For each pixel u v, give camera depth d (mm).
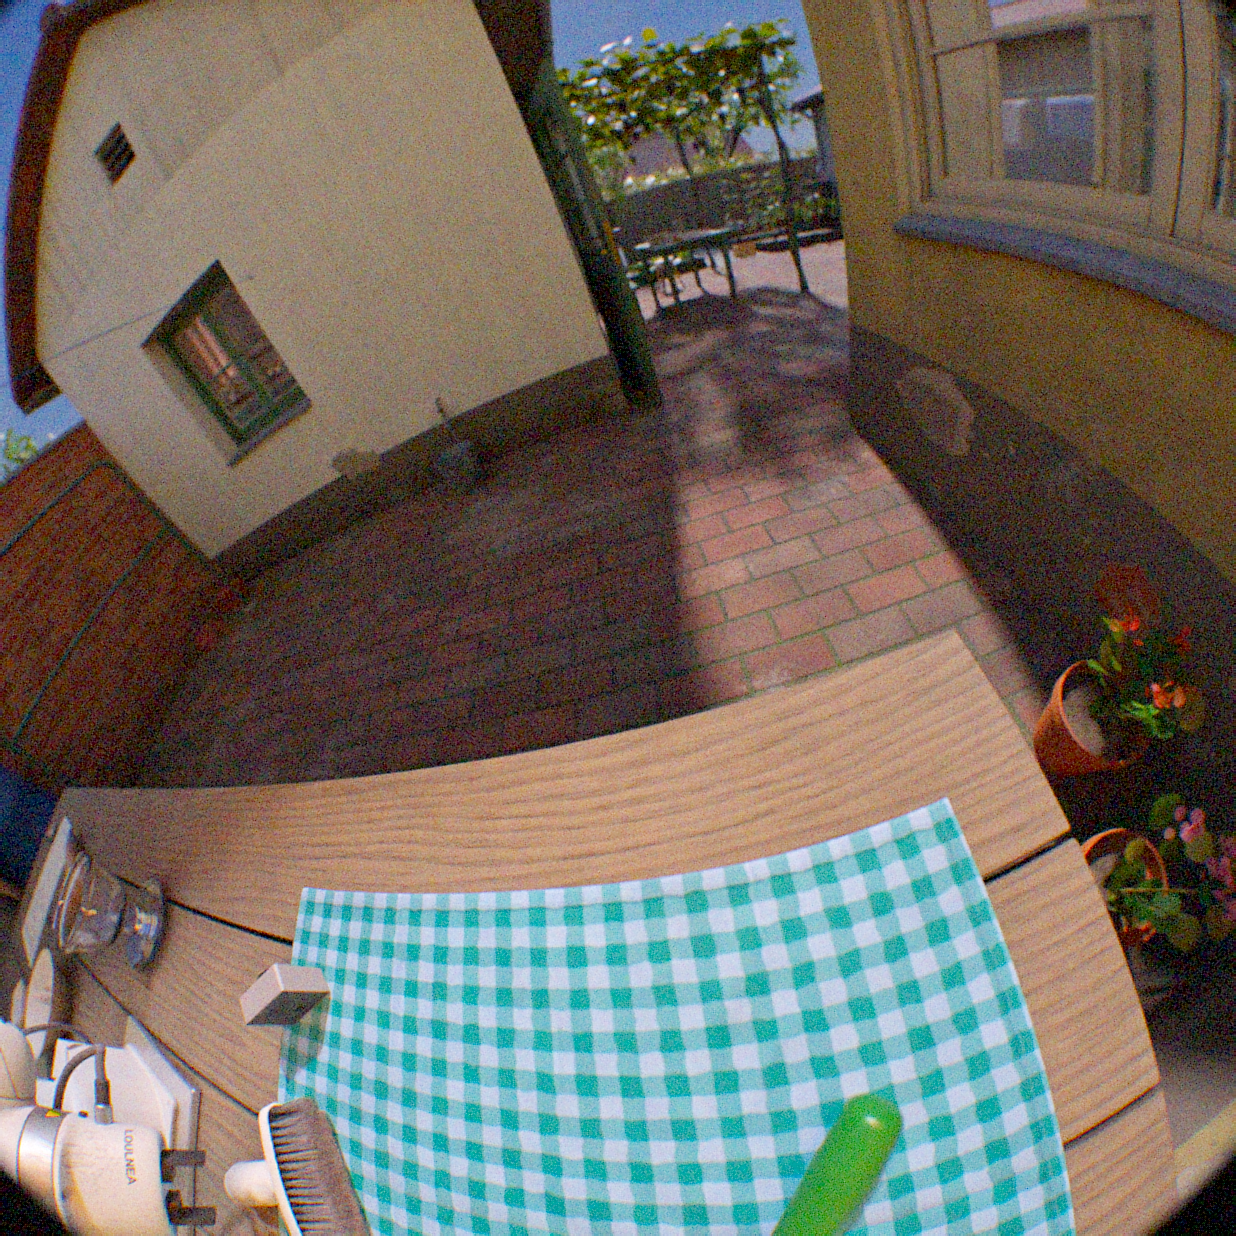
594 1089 122
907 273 949
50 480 1478
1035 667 793
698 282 4798
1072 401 585
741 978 145
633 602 1440
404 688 1519
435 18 879
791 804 195
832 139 896
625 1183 84
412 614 1830
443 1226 67
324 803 286
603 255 1915
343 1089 127
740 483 1689
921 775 178
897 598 1095
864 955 133
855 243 1112
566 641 1419
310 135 1151
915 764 183
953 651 213
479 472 2442
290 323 1821
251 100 911
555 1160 96
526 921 192
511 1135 108
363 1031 155
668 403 2438
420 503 2667
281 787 312
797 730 221
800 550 1346
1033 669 793
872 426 1547
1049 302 538
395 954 190
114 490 2017
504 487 2366
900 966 123
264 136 1072
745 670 1128
